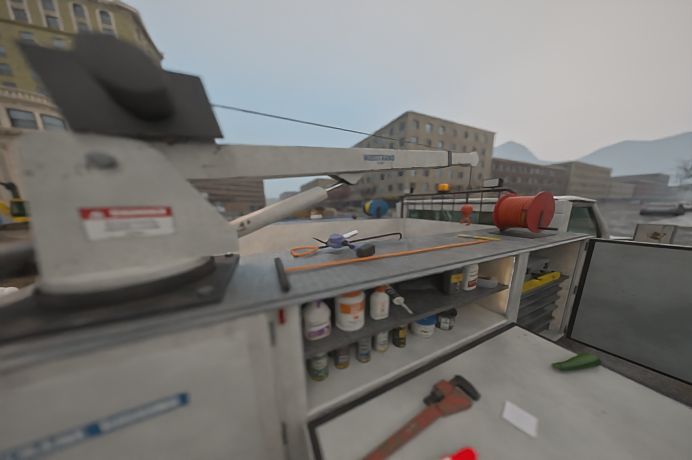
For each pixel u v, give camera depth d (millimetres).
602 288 1253
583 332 1348
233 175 591
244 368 441
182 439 413
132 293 419
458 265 716
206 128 505
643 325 1145
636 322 1164
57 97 364
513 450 487
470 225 2023
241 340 427
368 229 2714
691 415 561
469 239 1168
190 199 517
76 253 413
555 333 1465
